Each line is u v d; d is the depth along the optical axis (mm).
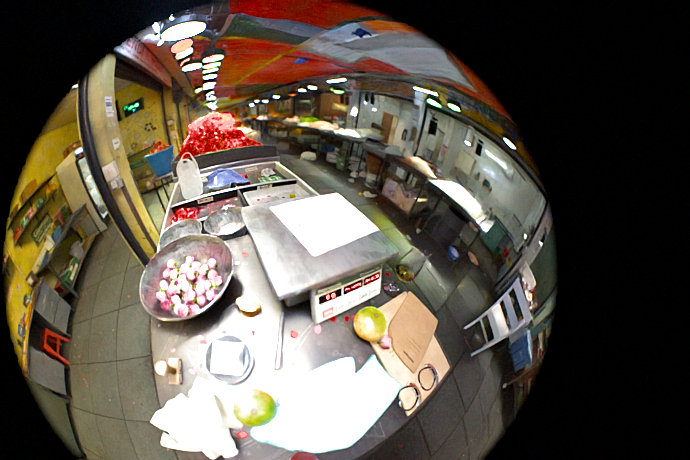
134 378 856
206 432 204
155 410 739
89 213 1529
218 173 928
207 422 197
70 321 964
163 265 426
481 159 1509
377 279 394
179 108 2934
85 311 1114
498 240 1715
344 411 245
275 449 209
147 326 1161
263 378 309
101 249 1783
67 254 1274
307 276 318
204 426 195
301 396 281
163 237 559
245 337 364
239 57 1290
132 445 443
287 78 3168
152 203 2528
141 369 921
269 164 1108
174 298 380
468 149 1706
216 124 1168
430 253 1814
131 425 577
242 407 221
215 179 899
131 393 766
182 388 276
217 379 283
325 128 3465
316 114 4842
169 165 1244
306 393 286
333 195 523
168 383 277
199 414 238
